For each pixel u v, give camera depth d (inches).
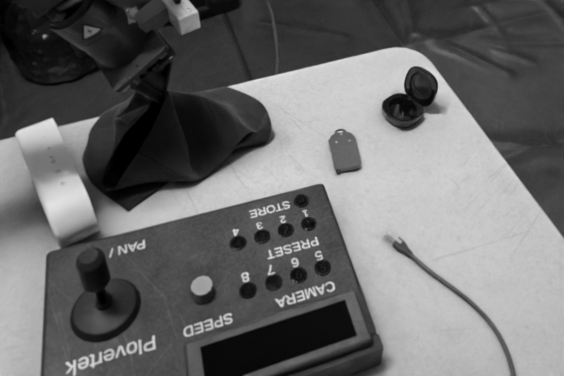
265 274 27.44
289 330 25.14
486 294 29.50
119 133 31.46
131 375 23.68
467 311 28.74
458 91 82.41
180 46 83.86
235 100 37.67
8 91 74.38
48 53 71.56
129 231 28.51
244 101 37.62
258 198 32.44
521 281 30.22
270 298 26.61
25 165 32.59
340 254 28.58
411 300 28.88
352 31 90.22
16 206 30.65
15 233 29.52
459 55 88.37
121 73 27.97
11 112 71.88
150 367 23.97
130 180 31.10
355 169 34.38
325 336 25.10
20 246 29.03
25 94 74.28
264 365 23.99
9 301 26.99
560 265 31.13
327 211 30.34
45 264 28.47
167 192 32.17
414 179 34.45
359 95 39.25
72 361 23.85
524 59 89.14
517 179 35.21
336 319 25.69
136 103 33.04
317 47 86.59
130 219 30.72
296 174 33.91
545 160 74.38
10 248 28.90
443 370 26.55
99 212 30.85
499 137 76.59
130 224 30.50
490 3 99.52
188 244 28.20
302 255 28.35
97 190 31.84
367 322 26.21
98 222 30.41
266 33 87.87
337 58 85.18
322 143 35.83
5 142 33.62
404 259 30.51
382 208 32.73
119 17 27.17
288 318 25.52
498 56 89.08
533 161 74.06
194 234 28.63
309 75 40.24
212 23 88.41
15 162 32.67
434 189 34.05
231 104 37.24
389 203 33.03
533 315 28.91
